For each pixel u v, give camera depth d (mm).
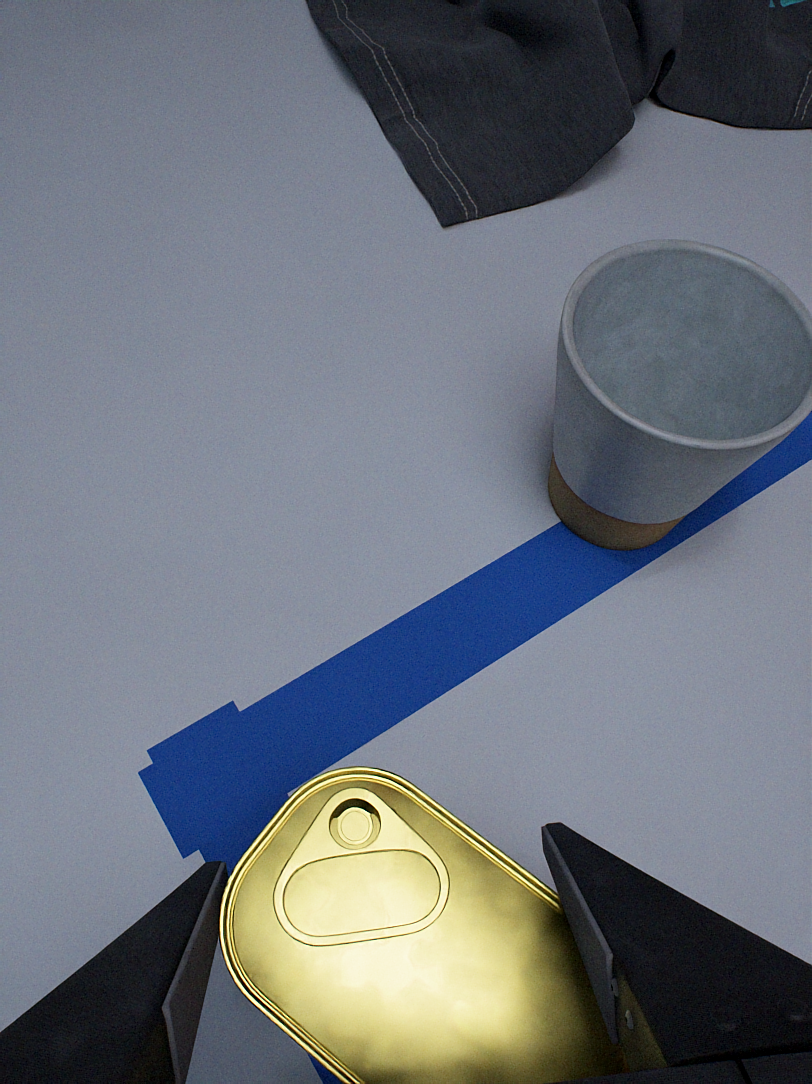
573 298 267
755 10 441
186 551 323
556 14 406
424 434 353
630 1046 145
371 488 340
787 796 294
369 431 352
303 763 290
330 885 198
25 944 261
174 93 439
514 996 190
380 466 345
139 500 332
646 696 307
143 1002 150
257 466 342
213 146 423
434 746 295
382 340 374
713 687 310
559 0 404
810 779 297
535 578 326
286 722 296
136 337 367
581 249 405
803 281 403
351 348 371
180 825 279
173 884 271
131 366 360
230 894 196
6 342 363
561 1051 186
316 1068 251
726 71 448
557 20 406
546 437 355
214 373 361
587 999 190
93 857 273
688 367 313
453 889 199
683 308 298
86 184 407
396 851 202
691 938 152
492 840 282
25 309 371
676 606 324
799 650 319
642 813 289
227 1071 249
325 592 319
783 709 308
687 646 317
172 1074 151
